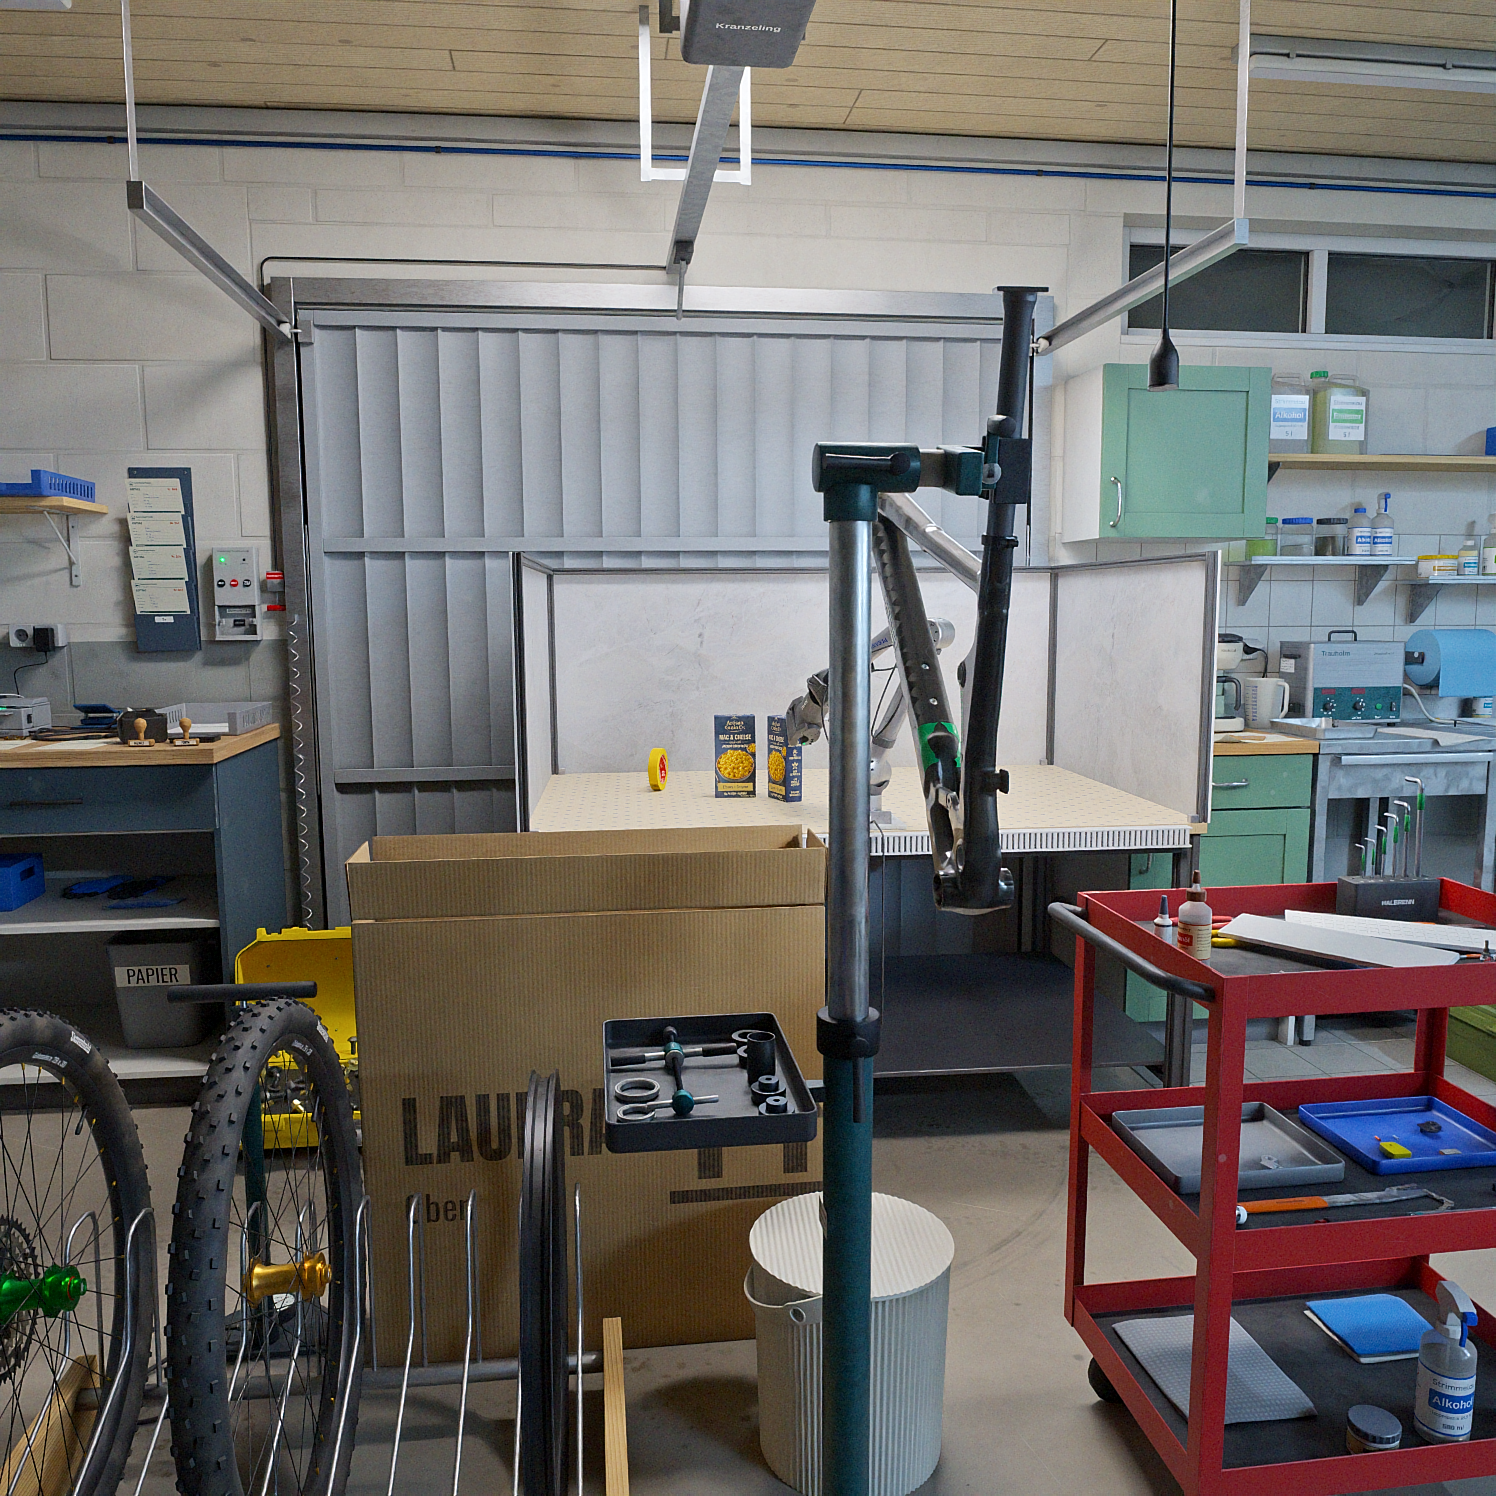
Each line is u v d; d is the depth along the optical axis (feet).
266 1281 5.077
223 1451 3.999
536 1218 4.581
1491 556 12.731
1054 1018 10.001
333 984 10.339
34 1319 4.881
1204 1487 4.947
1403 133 11.703
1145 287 9.838
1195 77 10.469
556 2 9.115
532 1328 4.376
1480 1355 5.948
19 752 9.444
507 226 11.410
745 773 9.938
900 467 4.255
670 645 11.442
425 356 11.385
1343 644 12.040
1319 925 5.795
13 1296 4.953
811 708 8.940
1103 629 10.541
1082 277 12.149
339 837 11.806
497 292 11.327
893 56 10.066
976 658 4.666
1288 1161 5.754
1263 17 9.378
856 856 4.491
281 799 11.790
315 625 11.489
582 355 11.563
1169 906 6.147
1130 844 8.544
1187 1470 5.028
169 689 11.534
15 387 11.038
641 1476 5.790
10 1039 5.001
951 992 10.700
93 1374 6.017
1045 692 11.829
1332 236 12.841
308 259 11.179
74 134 10.840
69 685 11.421
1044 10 9.291
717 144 8.345
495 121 11.155
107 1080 5.853
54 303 10.991
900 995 10.629
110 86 10.458
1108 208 12.096
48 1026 5.323
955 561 4.932
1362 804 13.245
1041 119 11.395
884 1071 8.892
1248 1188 5.487
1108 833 8.521
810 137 11.525
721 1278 6.813
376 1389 5.999
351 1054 10.157
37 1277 5.307
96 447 11.189
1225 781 10.933
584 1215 6.668
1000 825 8.637
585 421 11.641
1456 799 13.384
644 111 9.266
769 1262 5.706
